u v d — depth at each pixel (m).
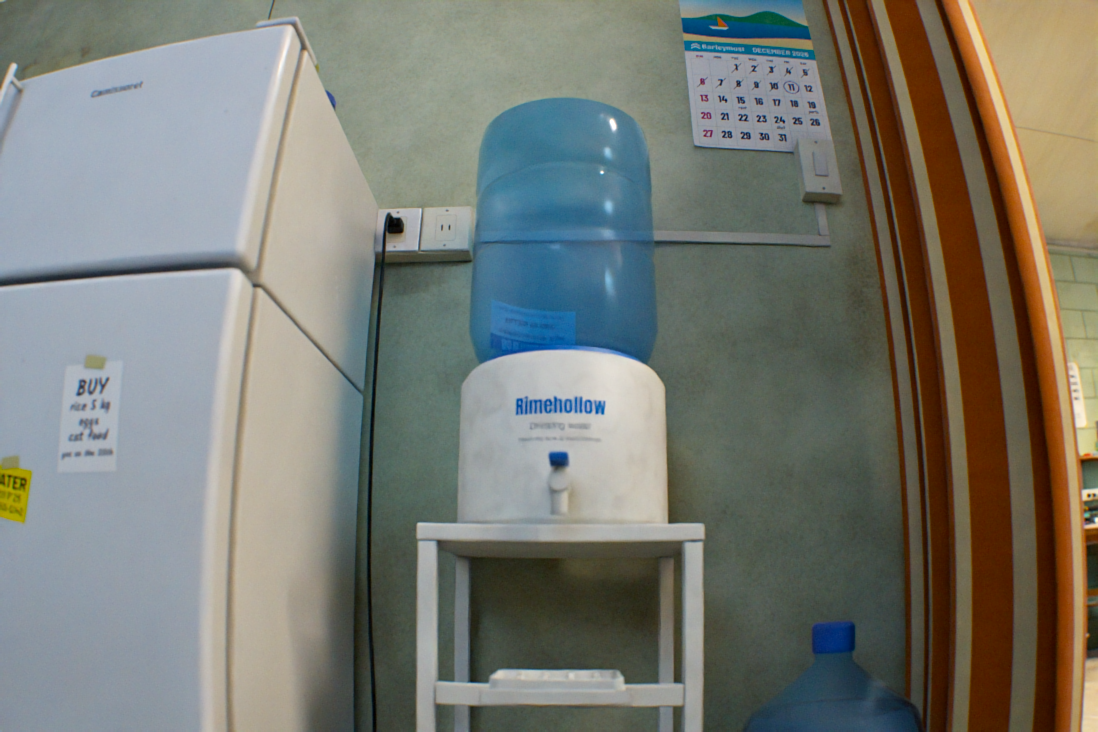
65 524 0.703
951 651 0.871
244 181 0.806
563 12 1.538
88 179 0.819
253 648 0.780
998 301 0.954
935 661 0.952
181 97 0.845
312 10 1.568
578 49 1.508
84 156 0.830
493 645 1.201
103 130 0.839
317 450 1.040
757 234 1.374
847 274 1.360
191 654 0.668
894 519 1.238
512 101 1.474
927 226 1.017
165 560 0.693
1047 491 0.867
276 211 0.874
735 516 1.249
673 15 1.532
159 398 0.739
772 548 1.233
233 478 0.780
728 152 1.433
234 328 0.768
